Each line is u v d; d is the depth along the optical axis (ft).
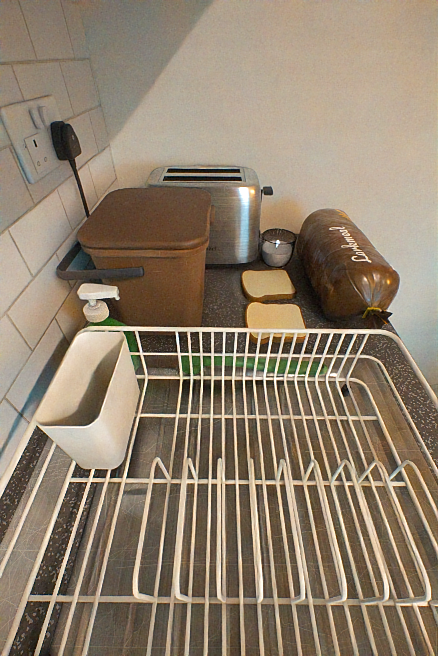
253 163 2.350
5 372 1.173
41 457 1.221
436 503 1.103
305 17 1.779
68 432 0.876
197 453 1.175
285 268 2.320
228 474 1.199
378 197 2.530
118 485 1.162
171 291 1.493
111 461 1.067
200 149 2.284
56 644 0.854
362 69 1.945
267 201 2.562
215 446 1.284
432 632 0.874
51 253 1.487
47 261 1.453
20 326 1.259
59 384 1.004
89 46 1.878
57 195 1.537
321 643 0.853
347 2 1.735
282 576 0.966
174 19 1.790
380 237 2.793
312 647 0.851
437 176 2.407
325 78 1.979
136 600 0.866
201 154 2.308
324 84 2.001
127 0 1.737
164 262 1.359
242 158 2.326
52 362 1.504
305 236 2.182
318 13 1.767
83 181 1.828
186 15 1.778
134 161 2.347
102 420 0.902
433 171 2.381
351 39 1.845
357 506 1.116
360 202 2.562
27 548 1.001
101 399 1.337
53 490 1.134
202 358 1.351
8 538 1.018
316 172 2.394
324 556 1.005
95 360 1.249
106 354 1.232
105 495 1.141
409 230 2.741
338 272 1.674
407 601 0.795
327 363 1.602
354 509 1.109
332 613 0.903
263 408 1.422
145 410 1.411
